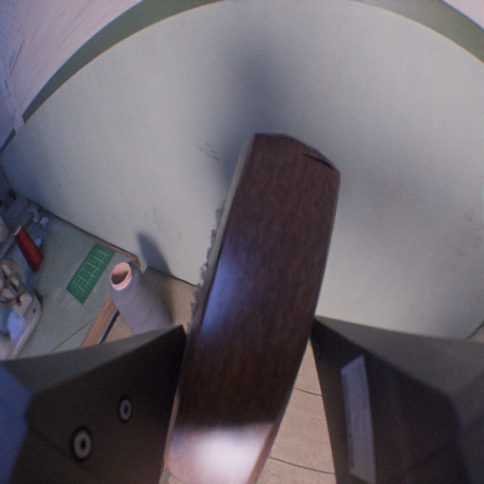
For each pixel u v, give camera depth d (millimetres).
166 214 404
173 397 84
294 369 80
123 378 51
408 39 107
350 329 64
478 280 183
